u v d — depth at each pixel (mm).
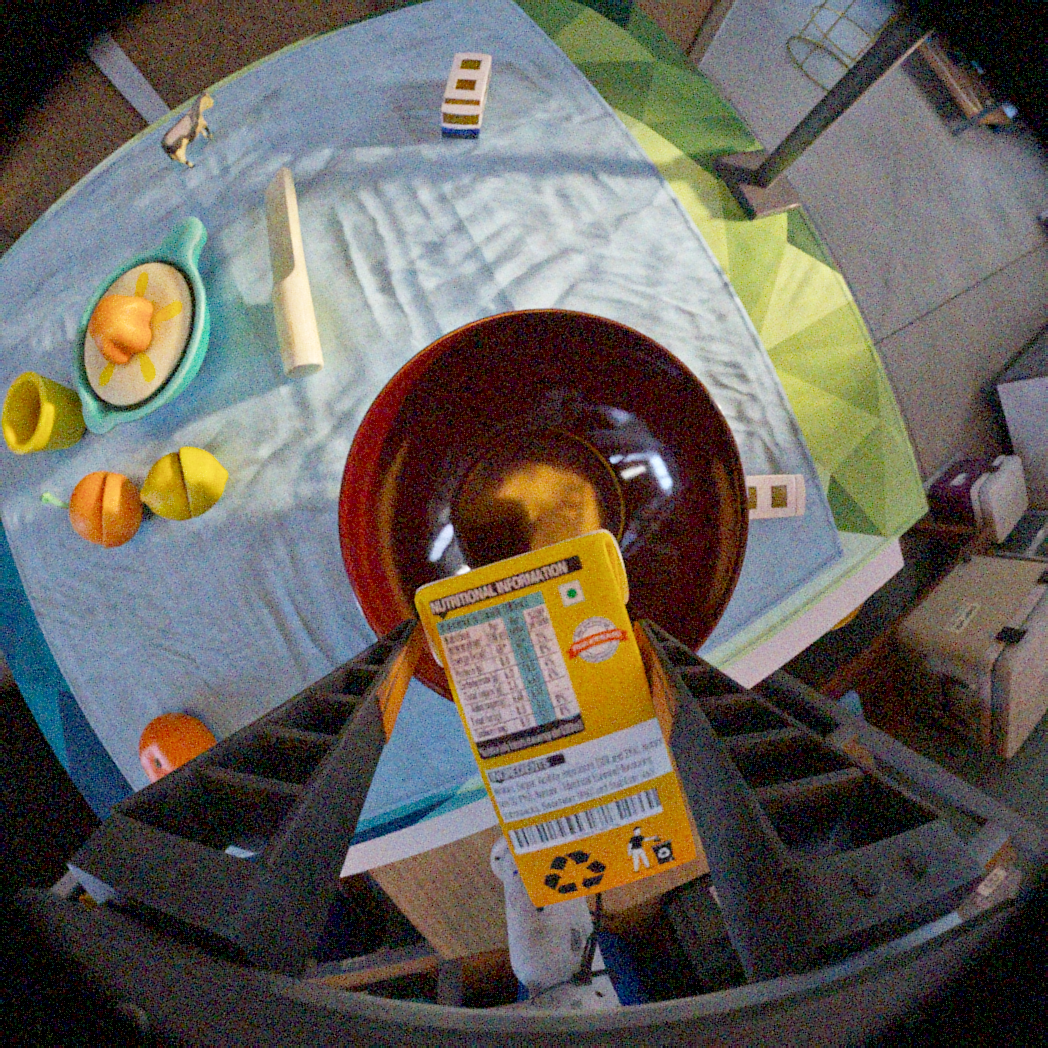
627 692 111
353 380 267
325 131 251
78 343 201
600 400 237
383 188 259
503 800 108
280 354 261
